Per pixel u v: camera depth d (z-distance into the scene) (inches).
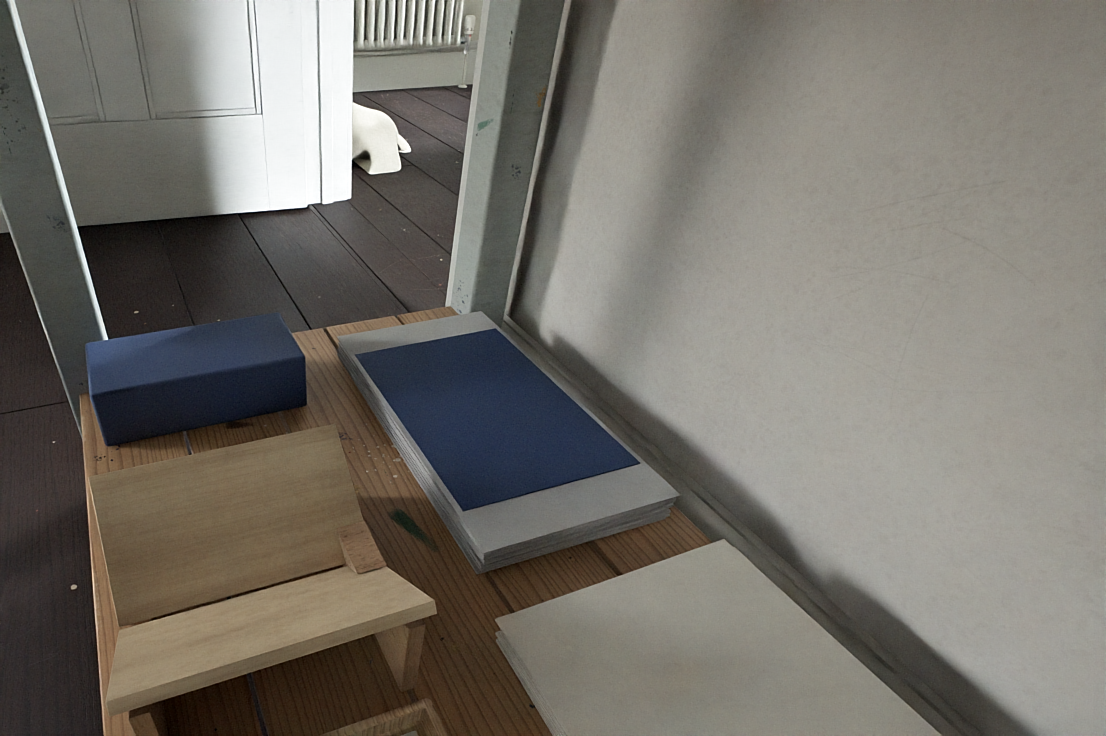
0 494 34.14
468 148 34.78
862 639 20.07
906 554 18.57
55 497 34.01
